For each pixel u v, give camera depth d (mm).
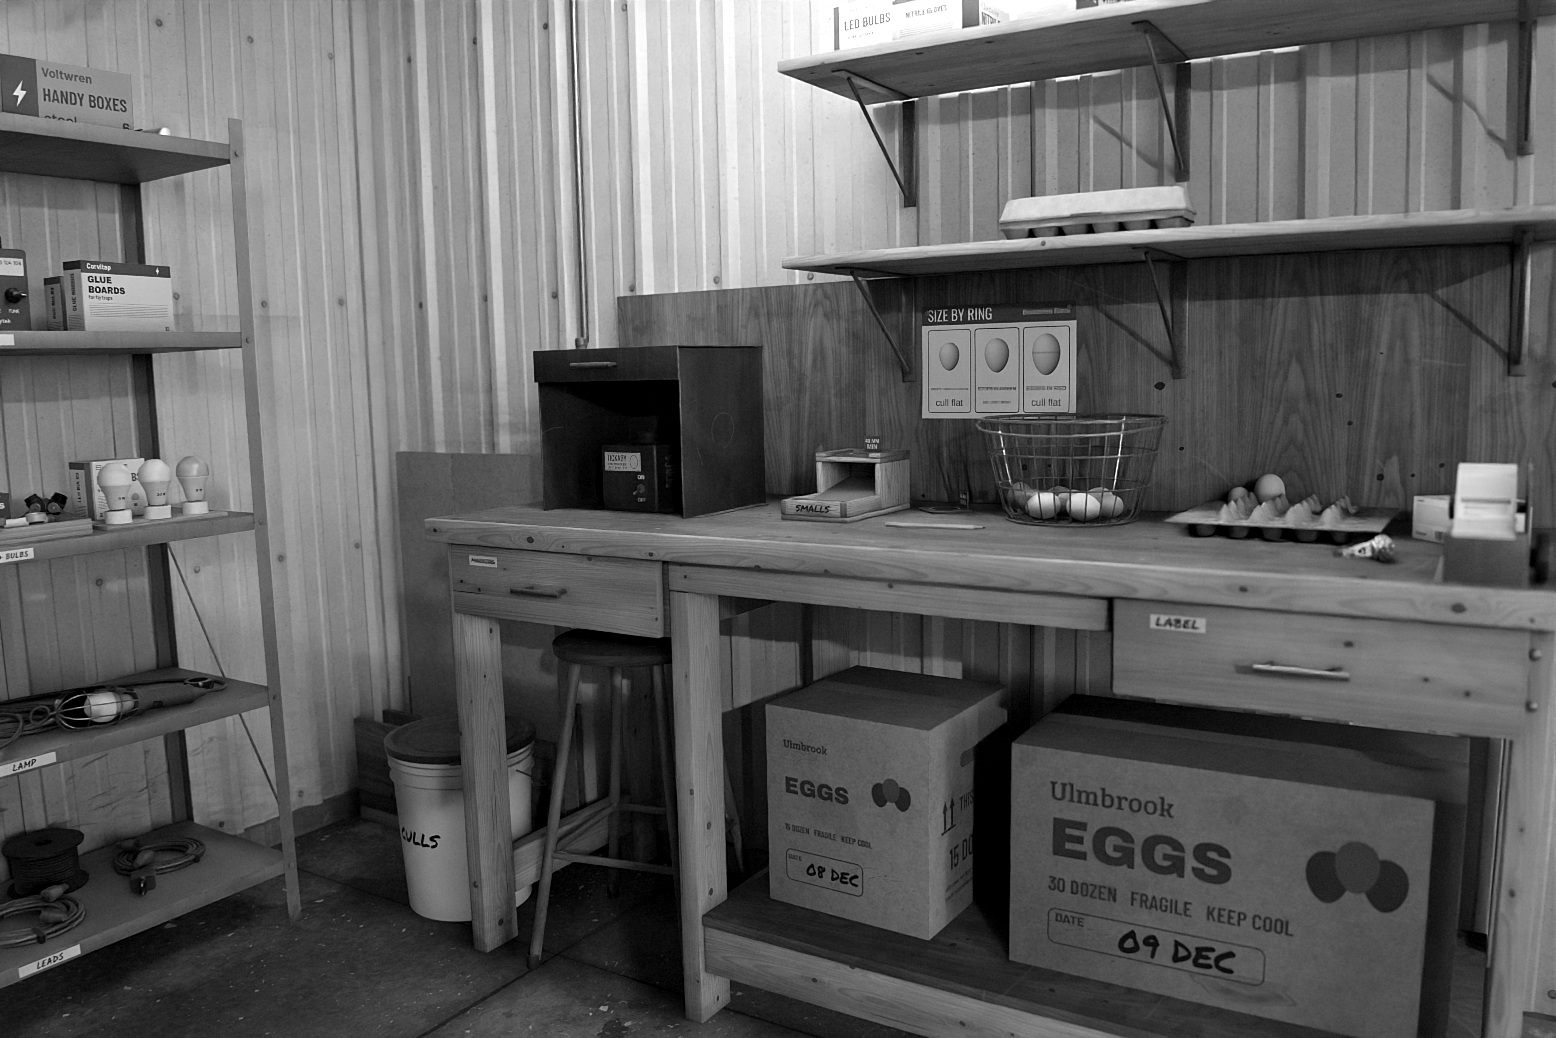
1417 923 1531
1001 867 2153
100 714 2129
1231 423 1992
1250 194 1962
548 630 2794
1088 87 2078
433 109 2926
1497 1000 1378
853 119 2326
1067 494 1975
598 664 2138
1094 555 1614
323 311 2955
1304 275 1903
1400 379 1846
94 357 2455
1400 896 1538
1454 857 1499
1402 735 1772
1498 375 1773
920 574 1683
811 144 2385
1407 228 1558
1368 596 1376
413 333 3051
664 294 2579
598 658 2136
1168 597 1502
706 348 2147
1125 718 1907
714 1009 2080
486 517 2211
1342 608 1393
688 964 2050
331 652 3023
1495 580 1311
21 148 2054
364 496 3078
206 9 2630
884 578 1757
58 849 2267
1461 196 1782
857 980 1882
